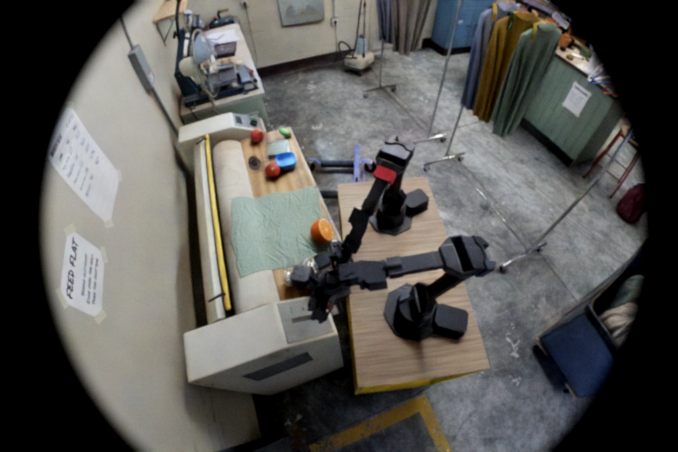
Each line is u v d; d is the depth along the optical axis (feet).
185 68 4.404
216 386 2.854
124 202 2.715
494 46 4.621
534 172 8.465
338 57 12.964
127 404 1.746
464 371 2.823
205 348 2.552
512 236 7.084
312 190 4.120
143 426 1.802
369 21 12.033
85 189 2.084
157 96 4.396
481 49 5.093
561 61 7.406
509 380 5.108
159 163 3.998
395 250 3.716
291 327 2.715
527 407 4.778
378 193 2.744
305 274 2.235
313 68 12.829
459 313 3.022
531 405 4.791
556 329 4.560
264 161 4.530
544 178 8.307
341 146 9.345
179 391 2.552
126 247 2.522
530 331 5.647
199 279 4.234
